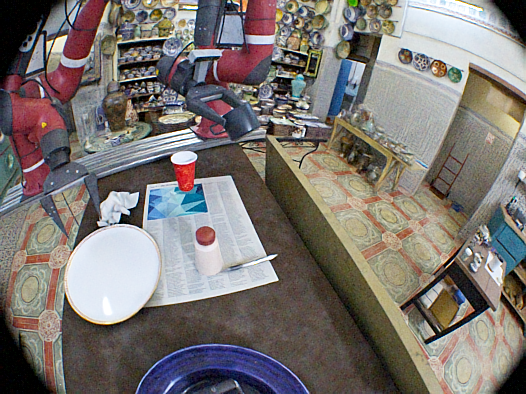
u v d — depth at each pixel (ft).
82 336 0.675
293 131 5.931
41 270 2.799
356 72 20.039
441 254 6.234
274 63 11.516
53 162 0.833
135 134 5.641
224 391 0.495
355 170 10.376
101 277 1.031
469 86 7.161
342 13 8.324
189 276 1.283
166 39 6.665
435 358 3.004
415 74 7.392
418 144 8.633
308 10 9.391
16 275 2.146
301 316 1.200
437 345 3.308
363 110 10.376
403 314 4.192
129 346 0.778
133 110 6.919
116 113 5.173
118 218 1.412
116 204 1.472
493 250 3.159
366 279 1.175
